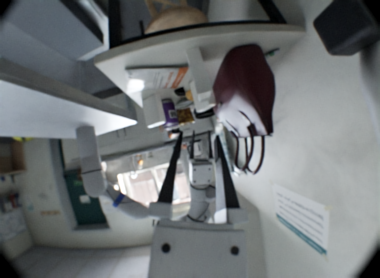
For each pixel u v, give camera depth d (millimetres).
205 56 281
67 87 302
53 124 397
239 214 96
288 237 469
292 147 403
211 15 704
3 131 277
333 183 259
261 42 257
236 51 254
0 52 456
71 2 378
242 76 257
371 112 80
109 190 587
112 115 512
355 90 174
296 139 378
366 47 76
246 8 405
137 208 584
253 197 801
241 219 93
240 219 93
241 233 79
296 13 238
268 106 260
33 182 1889
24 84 180
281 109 417
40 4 280
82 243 1826
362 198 178
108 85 1460
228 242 76
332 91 226
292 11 245
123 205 561
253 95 258
